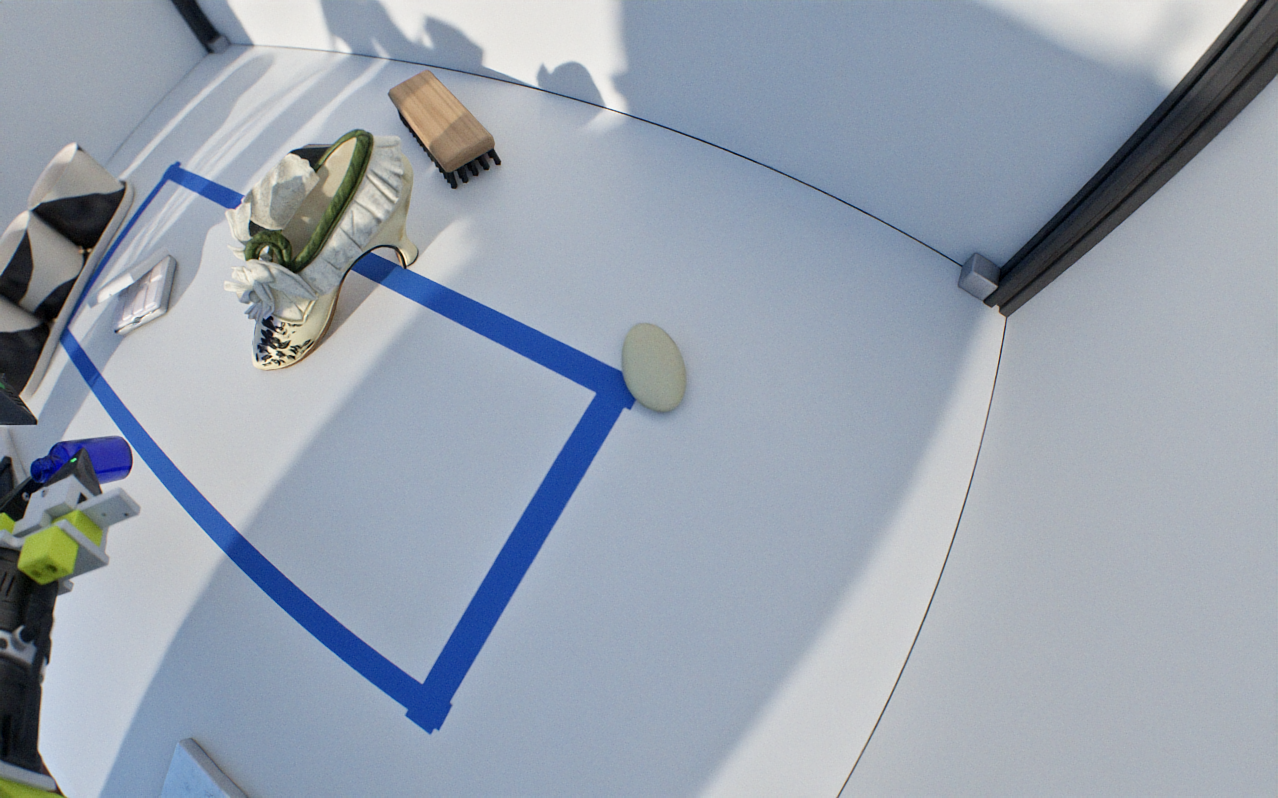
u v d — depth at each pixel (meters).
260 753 0.290
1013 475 0.287
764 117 0.382
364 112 0.481
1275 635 0.069
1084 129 0.222
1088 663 0.153
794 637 0.316
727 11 0.303
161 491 0.354
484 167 0.435
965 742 0.203
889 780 0.242
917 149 0.327
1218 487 0.117
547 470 0.354
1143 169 0.193
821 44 0.292
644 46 0.369
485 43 0.437
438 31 0.441
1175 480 0.144
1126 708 0.120
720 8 0.303
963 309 0.386
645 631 0.321
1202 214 0.153
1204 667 0.093
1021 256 0.336
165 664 0.307
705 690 0.308
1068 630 0.176
